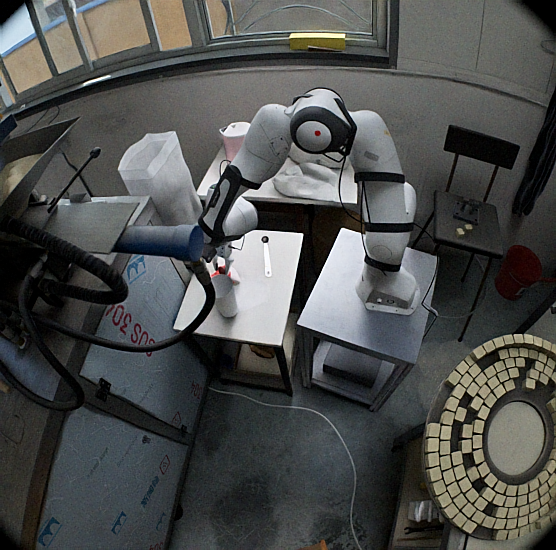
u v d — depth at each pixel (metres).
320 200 1.304
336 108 0.597
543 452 0.540
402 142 1.433
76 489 0.604
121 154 1.813
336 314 1.052
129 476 0.855
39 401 0.538
